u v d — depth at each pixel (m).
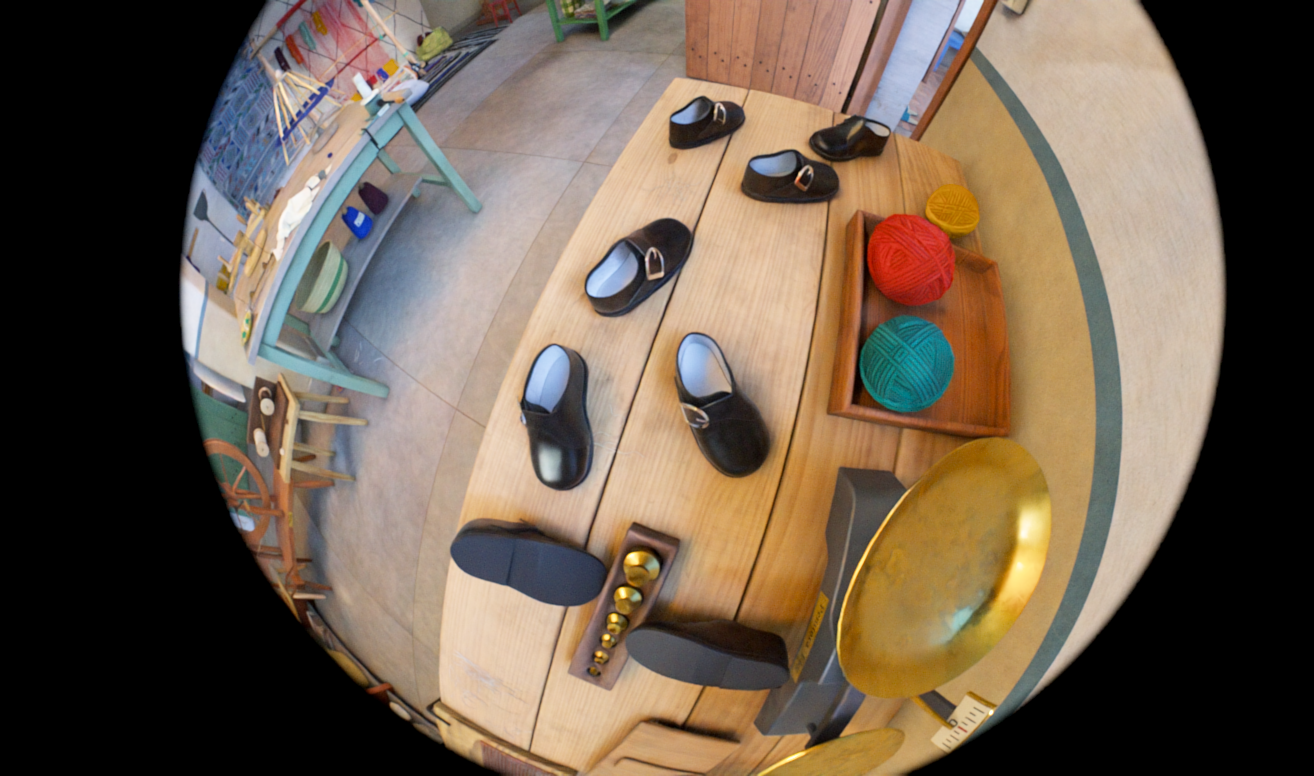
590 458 0.259
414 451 0.871
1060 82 0.198
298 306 0.681
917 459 0.262
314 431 0.792
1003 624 0.068
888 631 0.099
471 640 0.154
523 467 0.256
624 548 0.212
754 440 0.252
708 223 0.375
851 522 0.203
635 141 0.438
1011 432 0.250
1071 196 0.212
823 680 0.113
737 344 0.315
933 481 0.135
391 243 1.283
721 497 0.254
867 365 0.259
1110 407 0.122
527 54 2.131
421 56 2.341
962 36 1.950
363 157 0.661
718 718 0.134
